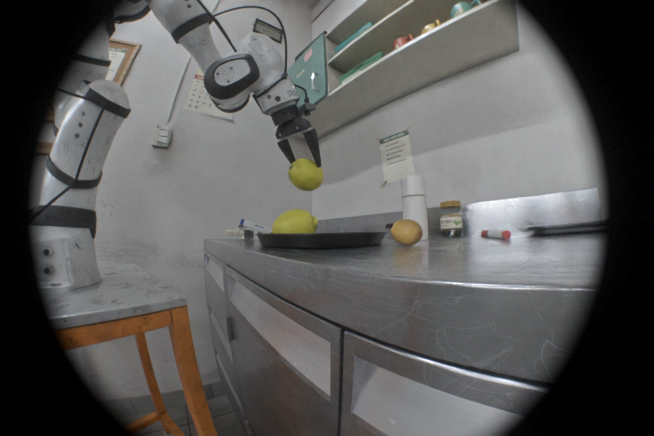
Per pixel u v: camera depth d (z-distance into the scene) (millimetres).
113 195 533
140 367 489
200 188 787
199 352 674
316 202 1155
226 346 459
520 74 348
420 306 80
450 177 578
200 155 792
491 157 463
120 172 554
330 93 743
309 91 839
